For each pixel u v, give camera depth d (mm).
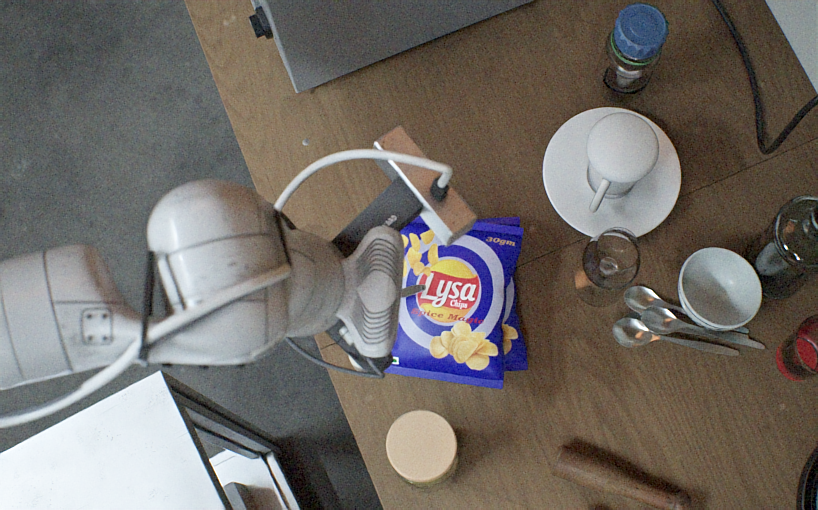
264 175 1184
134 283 2093
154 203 2134
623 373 1112
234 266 588
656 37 1055
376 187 1175
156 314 2075
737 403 1099
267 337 598
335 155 763
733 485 1077
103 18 2248
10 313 556
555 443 1097
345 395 1118
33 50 2236
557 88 1197
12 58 2234
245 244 595
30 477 1189
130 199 2138
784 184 1158
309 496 1974
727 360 1111
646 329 1112
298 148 1191
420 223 1085
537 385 1113
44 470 1191
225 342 583
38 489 1185
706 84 1192
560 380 1113
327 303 734
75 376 2049
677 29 1211
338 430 2004
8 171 2166
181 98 2191
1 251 2121
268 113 1203
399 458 905
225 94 1211
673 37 1209
